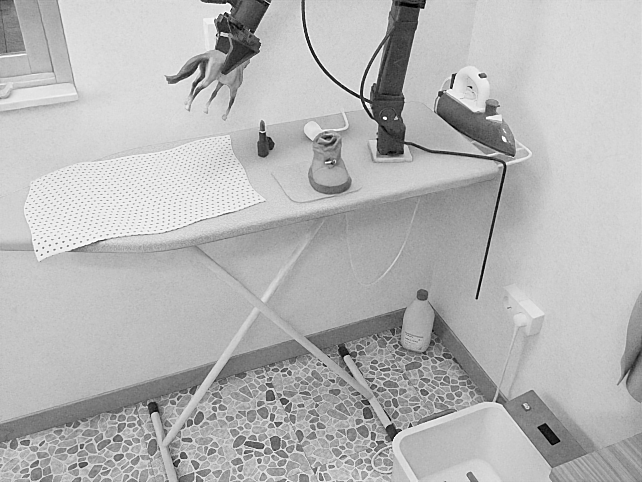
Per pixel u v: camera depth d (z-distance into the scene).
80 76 1.434
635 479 1.015
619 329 1.501
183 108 1.568
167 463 1.850
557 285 1.668
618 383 1.445
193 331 1.981
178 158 1.482
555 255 1.650
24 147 1.473
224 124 1.634
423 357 2.224
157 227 1.274
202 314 1.957
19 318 1.718
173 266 1.817
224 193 1.373
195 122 1.601
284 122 1.638
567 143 1.526
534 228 1.703
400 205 2.022
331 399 2.074
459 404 2.071
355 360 2.205
